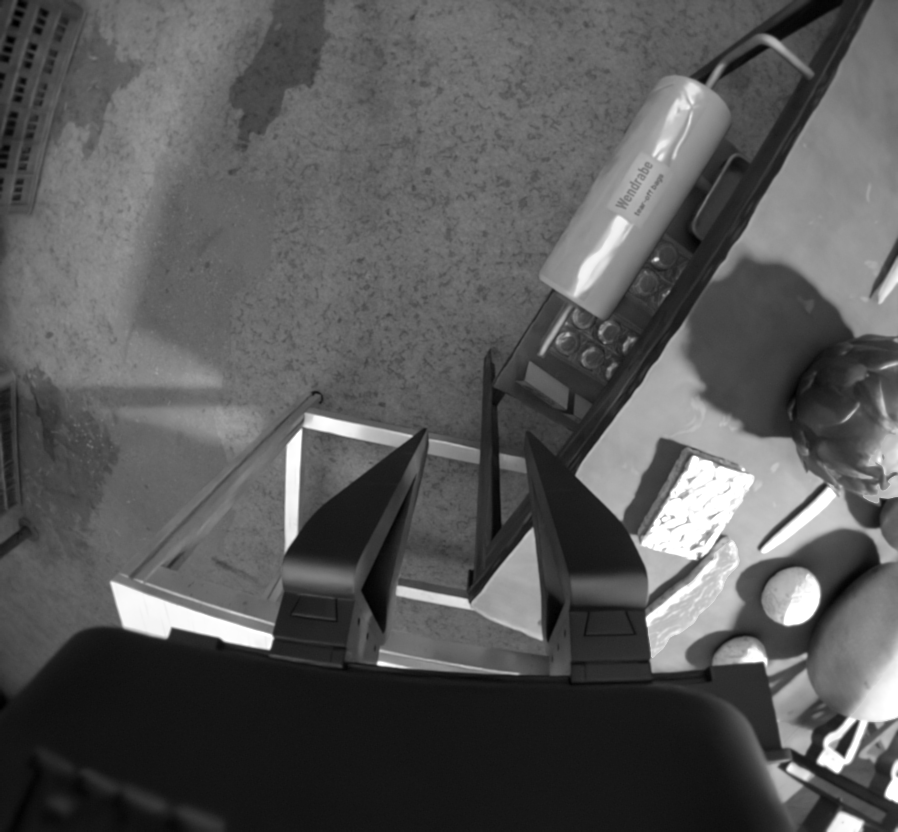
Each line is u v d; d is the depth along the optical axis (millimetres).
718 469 282
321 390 1134
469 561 1297
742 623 356
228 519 1299
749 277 255
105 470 1273
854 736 310
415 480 162
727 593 343
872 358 206
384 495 133
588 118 879
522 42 827
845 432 213
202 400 1161
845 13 208
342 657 98
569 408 798
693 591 331
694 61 811
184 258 1025
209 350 1109
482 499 489
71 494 1325
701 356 275
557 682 96
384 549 147
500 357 1081
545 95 867
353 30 829
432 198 961
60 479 1306
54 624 1627
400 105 889
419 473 167
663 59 817
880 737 331
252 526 1302
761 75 804
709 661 374
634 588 101
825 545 323
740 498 292
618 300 342
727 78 817
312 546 111
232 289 1050
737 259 252
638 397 287
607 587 102
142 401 1173
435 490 1218
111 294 1066
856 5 197
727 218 268
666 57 814
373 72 864
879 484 207
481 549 407
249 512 1284
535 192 945
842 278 249
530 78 856
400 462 150
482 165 930
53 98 851
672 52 809
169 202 975
